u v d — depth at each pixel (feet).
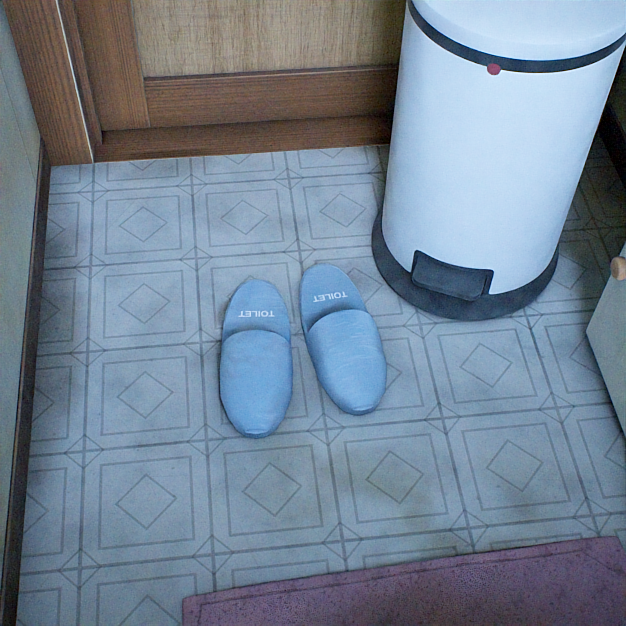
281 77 4.700
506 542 3.501
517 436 3.787
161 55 4.551
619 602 3.330
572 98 3.332
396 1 4.465
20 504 3.468
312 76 4.719
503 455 3.731
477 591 3.340
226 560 3.432
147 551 3.446
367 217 4.529
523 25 3.138
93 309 4.140
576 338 4.102
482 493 3.625
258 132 4.891
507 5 3.196
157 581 3.376
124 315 4.123
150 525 3.510
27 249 4.020
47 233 4.414
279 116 4.903
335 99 4.857
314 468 3.675
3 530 3.245
